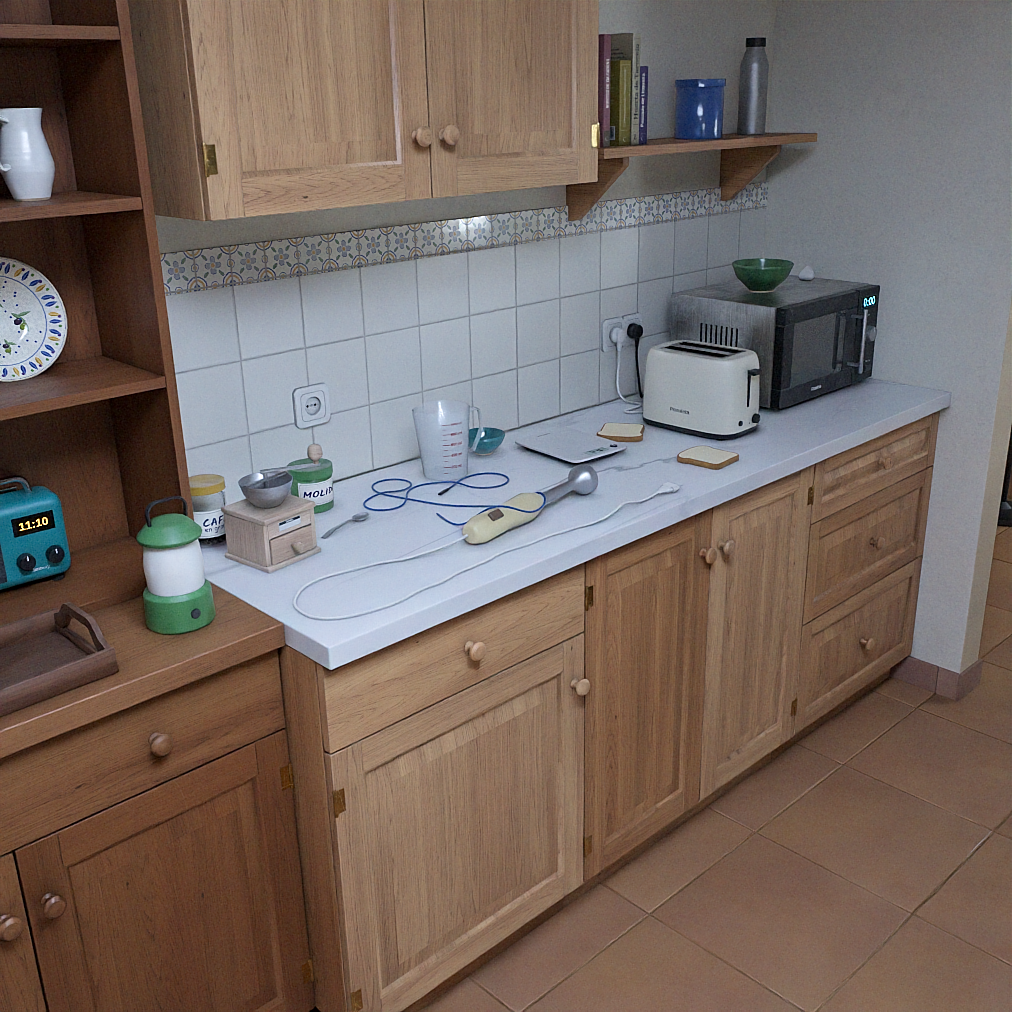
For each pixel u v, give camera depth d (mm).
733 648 2538
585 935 2338
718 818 2704
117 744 1616
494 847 2100
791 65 3068
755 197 3187
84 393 1697
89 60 1696
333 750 1752
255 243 2110
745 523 2452
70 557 1967
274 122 1746
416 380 2470
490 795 2054
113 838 1649
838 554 2787
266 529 1908
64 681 1544
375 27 1833
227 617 1766
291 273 2180
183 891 1764
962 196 2820
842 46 2948
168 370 1785
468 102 2007
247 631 1718
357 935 1893
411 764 1890
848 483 2748
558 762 2185
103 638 1607
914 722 3091
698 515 2307
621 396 2922
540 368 2739
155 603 1697
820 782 2838
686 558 2329
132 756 1638
